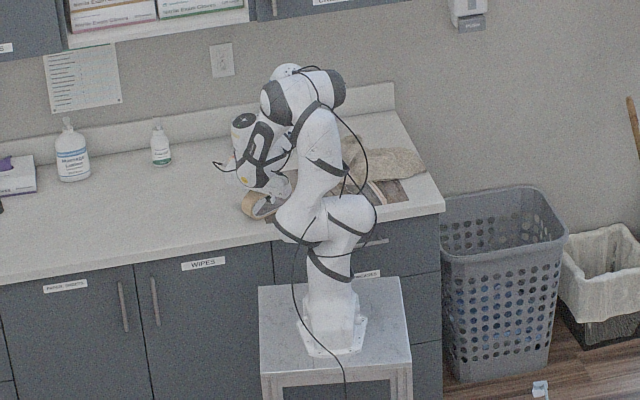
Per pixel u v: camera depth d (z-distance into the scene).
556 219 5.196
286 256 4.638
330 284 4.140
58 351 4.639
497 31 5.077
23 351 4.612
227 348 4.763
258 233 4.553
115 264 4.502
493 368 5.335
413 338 4.896
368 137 4.979
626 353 5.434
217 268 4.608
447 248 5.474
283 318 4.302
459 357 5.293
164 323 4.668
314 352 4.153
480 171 5.340
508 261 5.080
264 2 4.473
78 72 4.828
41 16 4.346
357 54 5.012
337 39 4.970
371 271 4.731
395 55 5.043
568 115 5.301
